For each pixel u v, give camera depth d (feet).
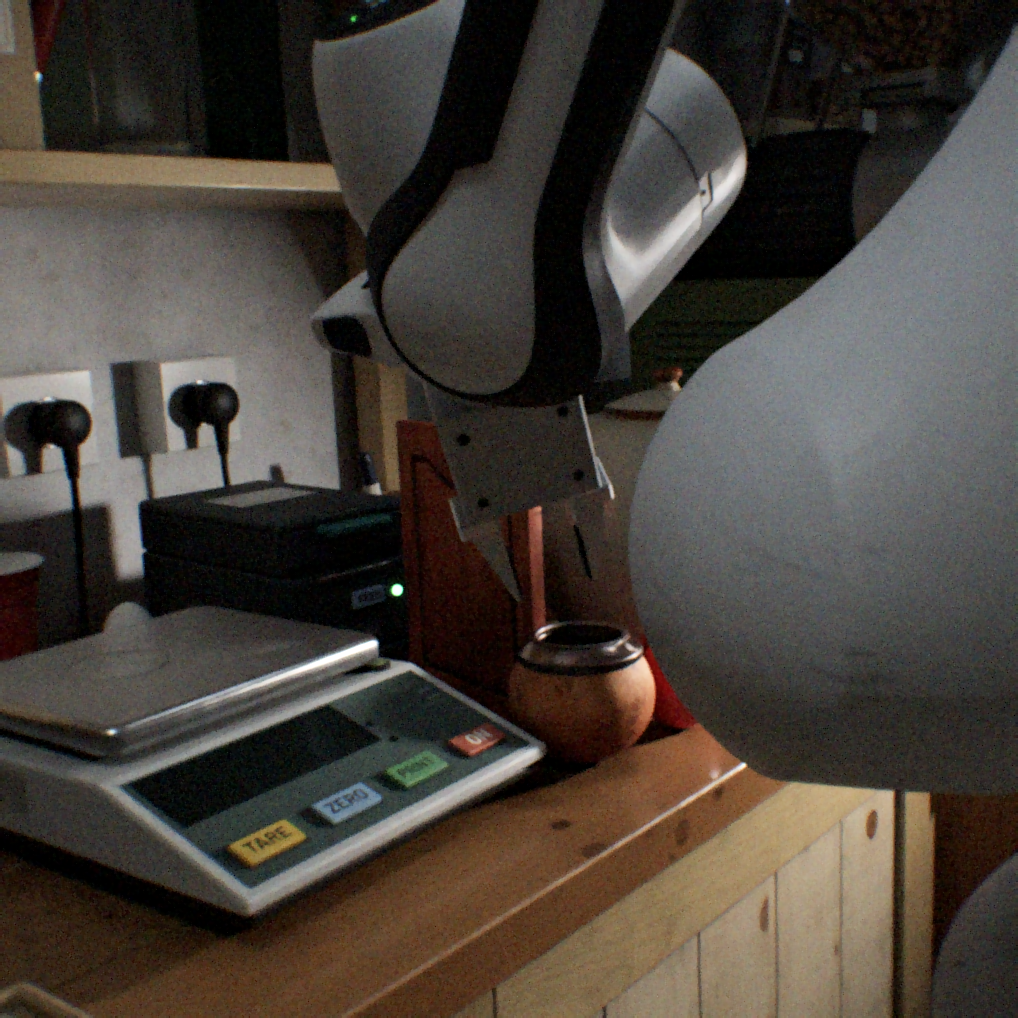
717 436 0.820
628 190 1.572
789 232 4.747
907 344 0.770
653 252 1.607
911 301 0.782
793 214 4.715
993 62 8.917
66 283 3.636
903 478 0.747
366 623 3.290
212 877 1.959
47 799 2.177
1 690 2.371
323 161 4.330
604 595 2.985
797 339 0.824
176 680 2.389
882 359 0.775
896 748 0.798
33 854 2.339
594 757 2.603
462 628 3.016
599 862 2.248
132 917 2.094
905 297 0.787
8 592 3.062
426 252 1.497
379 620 3.321
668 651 0.868
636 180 1.585
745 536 0.784
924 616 0.749
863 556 0.746
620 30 1.266
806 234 4.727
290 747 2.305
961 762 0.811
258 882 1.967
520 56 1.322
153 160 2.919
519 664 2.638
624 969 2.394
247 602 3.201
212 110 3.969
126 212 3.766
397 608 3.364
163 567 3.425
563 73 1.316
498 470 2.211
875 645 0.754
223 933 2.031
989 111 0.809
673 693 2.763
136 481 3.867
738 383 0.832
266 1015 1.801
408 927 2.027
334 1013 1.799
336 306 2.156
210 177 3.042
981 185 0.782
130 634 2.715
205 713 2.289
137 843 2.050
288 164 3.221
